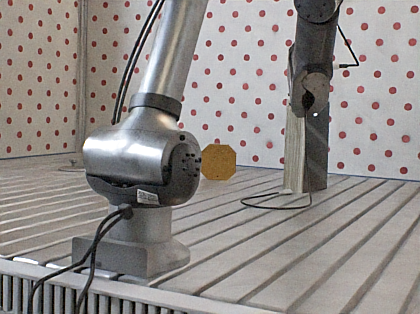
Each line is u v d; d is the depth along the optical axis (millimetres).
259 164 1556
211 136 1610
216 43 1587
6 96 1519
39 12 1603
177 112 619
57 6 1665
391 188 1263
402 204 1083
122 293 526
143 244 578
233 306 503
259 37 1534
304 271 607
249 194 1106
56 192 1040
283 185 1159
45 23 1627
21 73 1560
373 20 1411
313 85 1016
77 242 594
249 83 1554
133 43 1696
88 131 1781
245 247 698
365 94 1430
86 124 1783
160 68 618
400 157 1405
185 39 629
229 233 769
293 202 1064
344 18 1440
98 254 584
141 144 584
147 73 624
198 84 1617
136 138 590
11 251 639
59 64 1690
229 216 883
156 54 625
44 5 1618
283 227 819
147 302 512
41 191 1044
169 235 619
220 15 1577
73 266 557
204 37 1600
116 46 1721
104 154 606
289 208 958
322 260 653
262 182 1285
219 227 803
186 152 583
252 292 545
